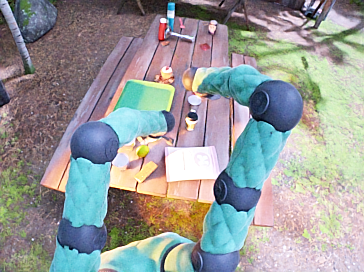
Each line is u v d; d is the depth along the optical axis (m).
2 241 1.364
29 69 2.418
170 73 1.417
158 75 1.466
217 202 0.446
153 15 3.637
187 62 1.618
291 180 1.951
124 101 1.318
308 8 4.603
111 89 1.820
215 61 1.665
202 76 0.572
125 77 1.452
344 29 4.708
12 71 2.482
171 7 1.833
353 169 2.093
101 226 0.411
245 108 1.844
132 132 0.500
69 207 0.383
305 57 3.388
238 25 3.747
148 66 1.546
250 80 0.405
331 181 1.978
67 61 2.668
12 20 1.931
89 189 0.390
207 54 1.713
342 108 2.700
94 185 0.393
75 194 0.381
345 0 6.691
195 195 1.016
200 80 0.582
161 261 0.582
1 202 1.527
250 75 0.417
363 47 4.197
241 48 3.239
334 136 2.357
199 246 0.474
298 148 2.191
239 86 0.426
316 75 3.099
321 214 1.759
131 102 1.318
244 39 3.434
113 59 2.073
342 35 4.411
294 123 0.354
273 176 1.961
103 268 0.564
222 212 0.426
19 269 1.278
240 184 0.403
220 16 3.895
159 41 1.775
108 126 0.432
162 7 3.892
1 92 2.014
